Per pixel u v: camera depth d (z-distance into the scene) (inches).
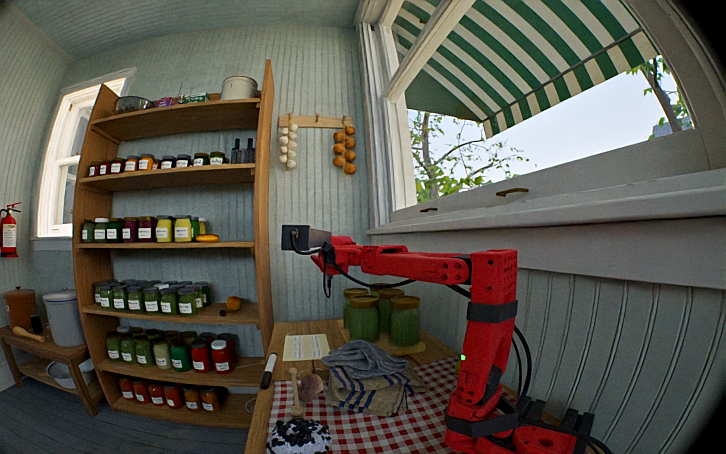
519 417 4.84
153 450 21.91
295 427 9.40
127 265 40.87
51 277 35.75
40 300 34.26
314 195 48.42
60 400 23.03
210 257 44.46
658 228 4.69
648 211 4.71
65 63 33.92
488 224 14.85
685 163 3.75
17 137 26.46
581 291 8.90
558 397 8.54
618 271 6.56
